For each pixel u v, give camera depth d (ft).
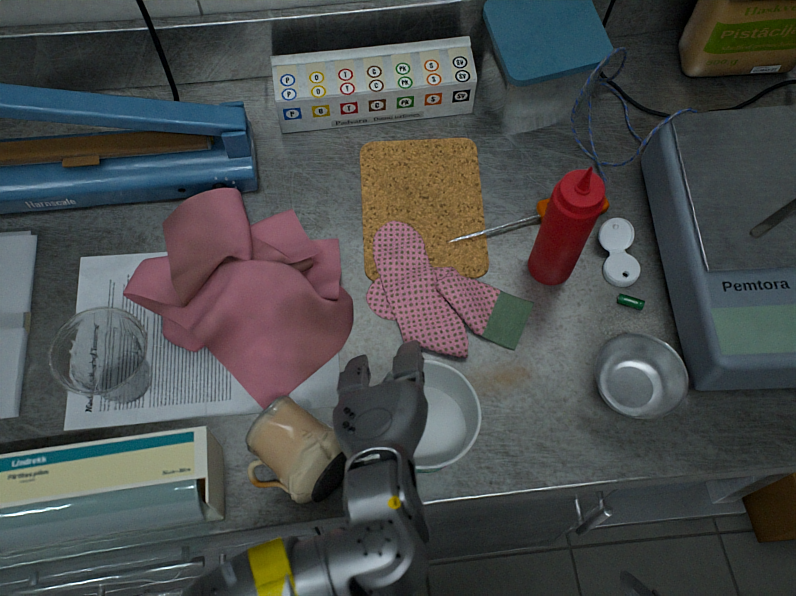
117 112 2.969
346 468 2.228
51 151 3.151
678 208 2.991
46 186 3.188
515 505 3.623
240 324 3.017
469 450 2.895
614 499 5.099
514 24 3.199
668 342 3.065
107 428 2.936
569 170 3.382
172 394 2.983
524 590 5.442
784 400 2.974
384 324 3.097
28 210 3.273
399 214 3.287
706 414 2.951
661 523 5.621
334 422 2.414
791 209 2.907
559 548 5.557
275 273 3.003
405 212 3.291
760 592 5.455
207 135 3.190
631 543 5.567
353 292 3.154
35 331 3.091
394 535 2.010
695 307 2.867
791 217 2.919
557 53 3.139
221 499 2.773
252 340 3.051
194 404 2.967
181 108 3.051
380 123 3.485
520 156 3.412
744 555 5.545
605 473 2.863
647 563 5.517
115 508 2.576
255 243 3.198
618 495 4.995
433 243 3.231
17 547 2.616
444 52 3.355
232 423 2.939
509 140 3.446
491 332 3.062
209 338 2.939
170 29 3.281
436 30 3.458
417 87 3.304
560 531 4.543
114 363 3.032
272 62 3.327
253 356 3.037
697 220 2.918
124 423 2.940
